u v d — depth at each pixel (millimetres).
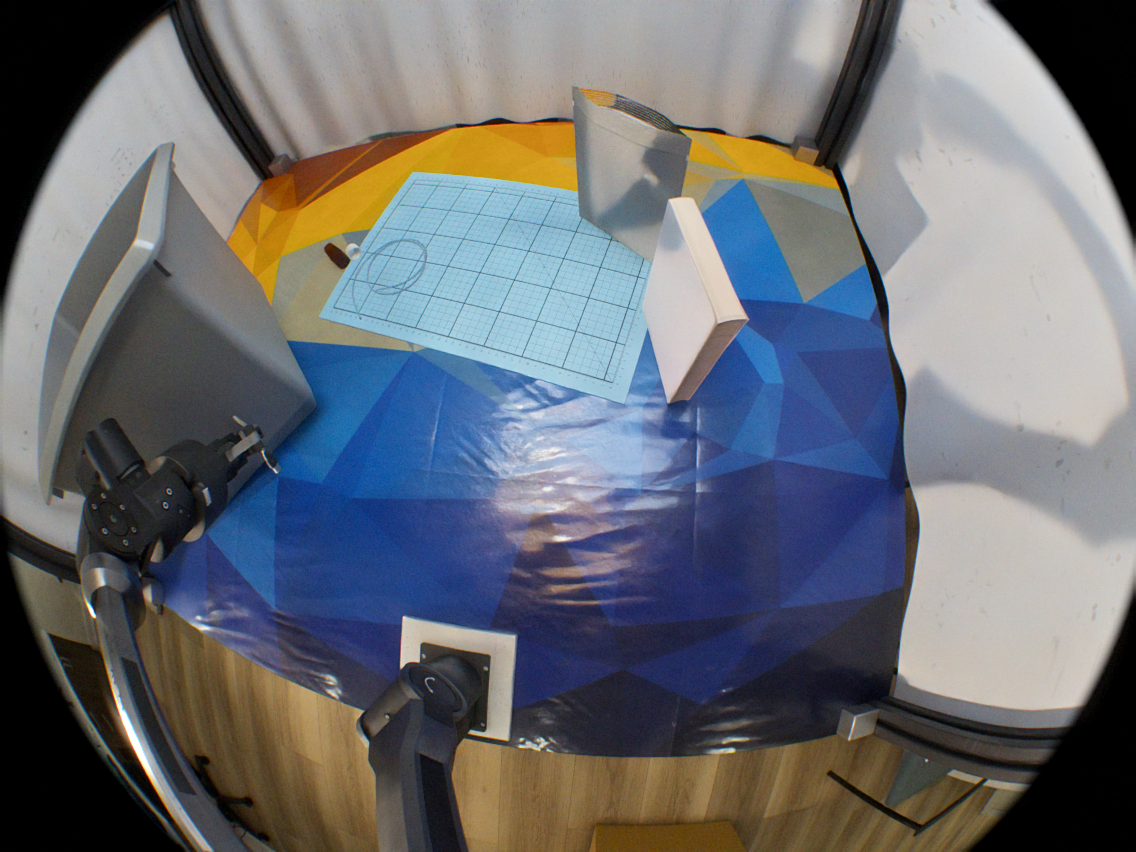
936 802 684
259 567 446
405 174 634
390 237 585
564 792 1003
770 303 526
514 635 413
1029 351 229
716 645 407
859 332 510
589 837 932
